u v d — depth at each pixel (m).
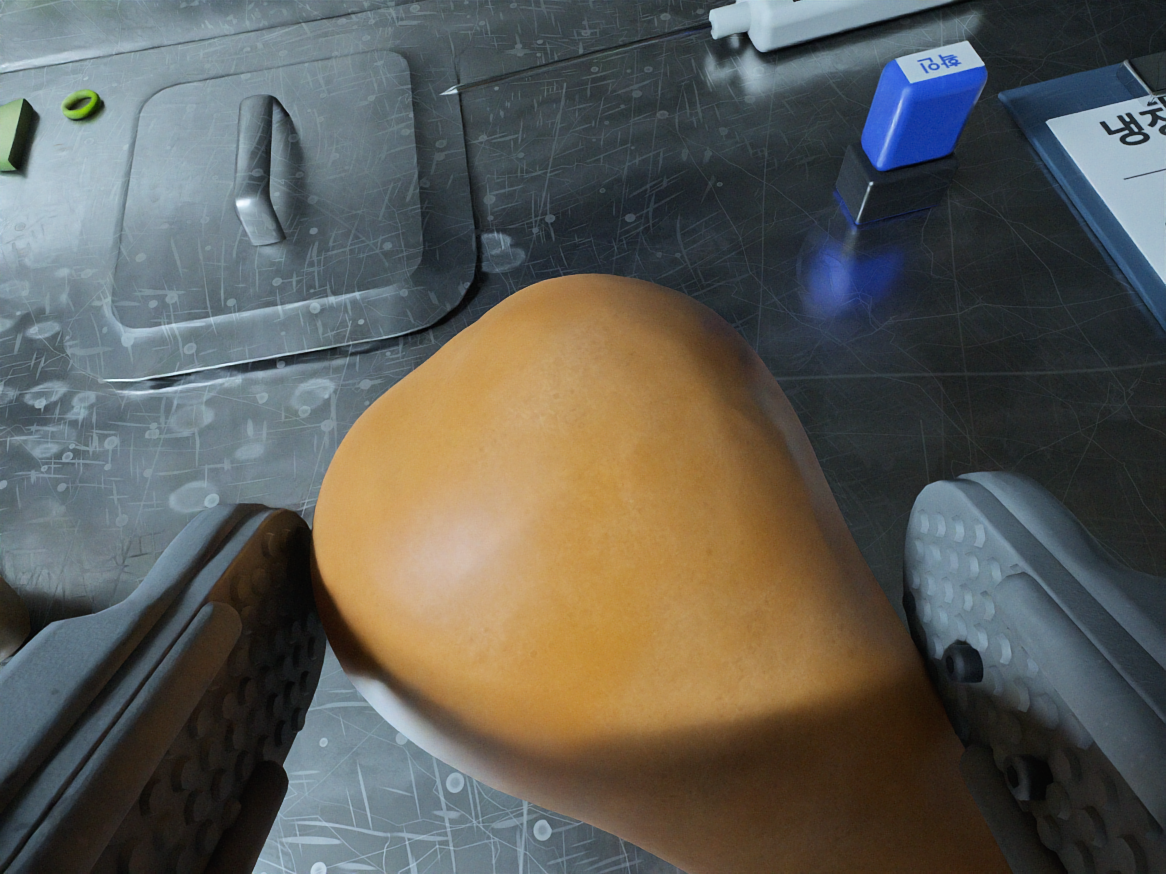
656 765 0.078
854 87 0.322
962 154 0.301
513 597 0.073
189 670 0.069
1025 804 0.074
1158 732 0.055
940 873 0.084
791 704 0.079
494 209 0.310
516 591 0.073
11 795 0.056
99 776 0.058
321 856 0.209
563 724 0.076
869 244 0.285
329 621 0.086
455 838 0.208
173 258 0.302
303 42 0.360
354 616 0.081
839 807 0.082
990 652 0.080
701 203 0.301
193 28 0.373
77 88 0.367
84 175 0.340
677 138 0.318
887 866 0.083
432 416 0.081
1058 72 0.316
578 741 0.077
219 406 0.278
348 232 0.300
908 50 0.329
